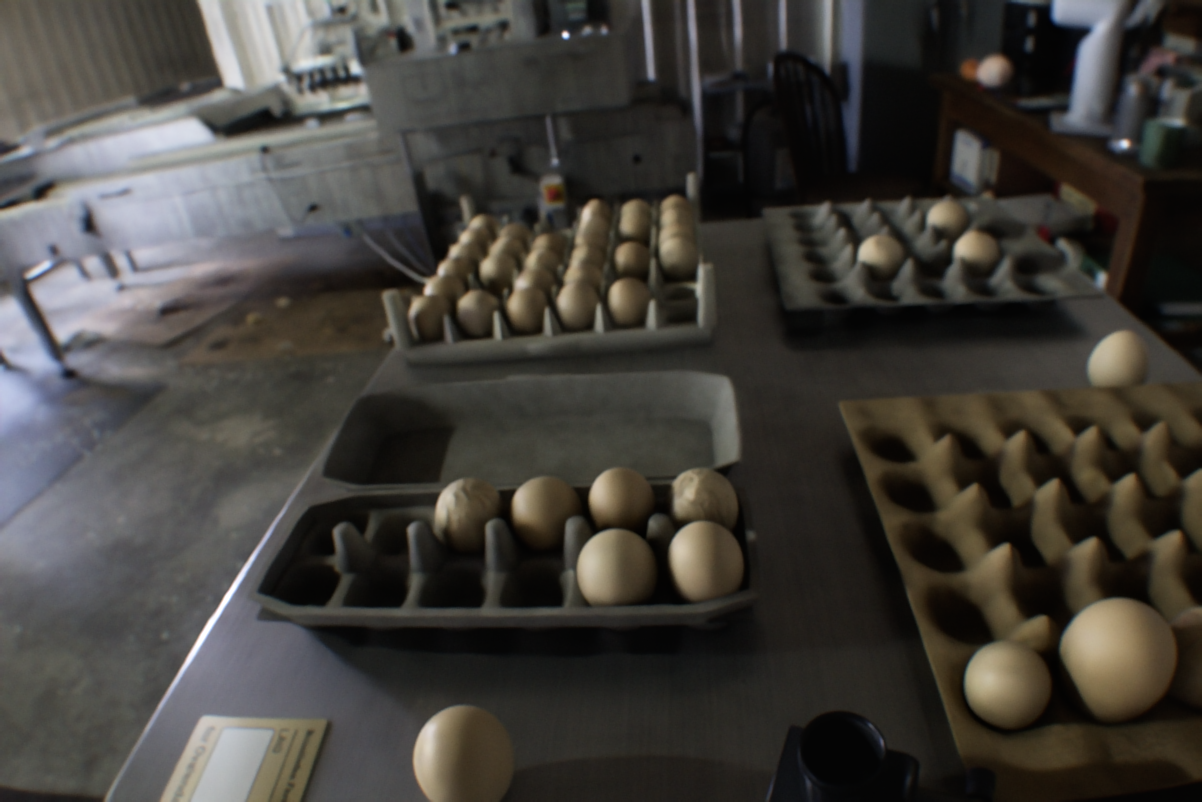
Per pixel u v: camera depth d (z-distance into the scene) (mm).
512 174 2148
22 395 2725
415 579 397
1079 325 594
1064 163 1560
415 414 538
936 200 840
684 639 369
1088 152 1385
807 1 3235
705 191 3558
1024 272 672
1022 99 1868
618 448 496
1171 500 372
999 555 339
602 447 499
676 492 390
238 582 442
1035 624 300
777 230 817
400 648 384
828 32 3292
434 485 449
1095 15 1395
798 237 781
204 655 391
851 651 349
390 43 2572
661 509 423
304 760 327
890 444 471
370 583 410
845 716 244
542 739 328
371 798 309
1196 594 334
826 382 564
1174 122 1240
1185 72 1442
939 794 243
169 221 2364
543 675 359
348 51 2432
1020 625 312
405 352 667
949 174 2401
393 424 539
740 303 707
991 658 283
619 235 812
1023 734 276
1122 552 363
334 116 2771
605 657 365
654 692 343
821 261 746
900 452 469
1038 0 1933
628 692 345
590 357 647
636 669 356
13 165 2681
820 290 663
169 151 2601
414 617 359
